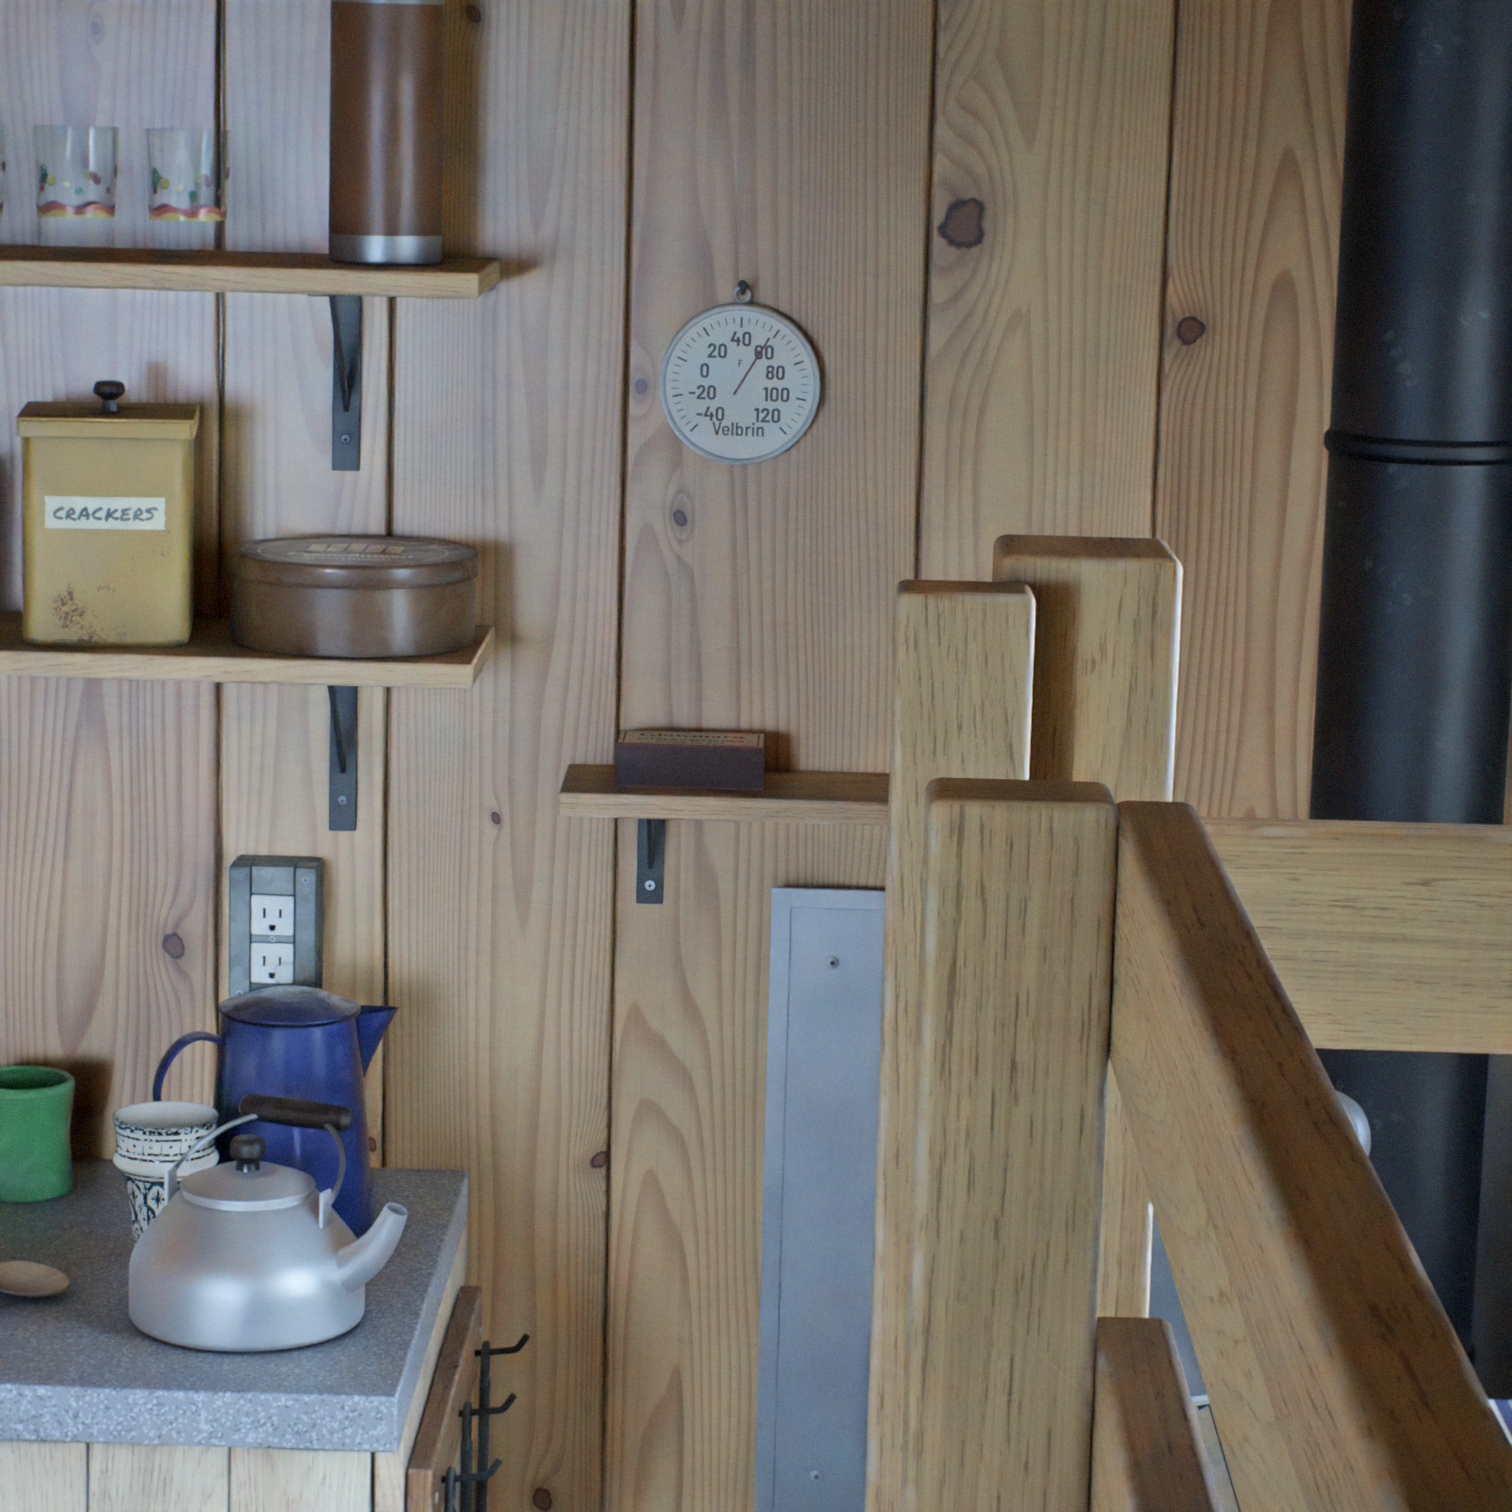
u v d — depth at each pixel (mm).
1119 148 3110
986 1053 1094
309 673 2983
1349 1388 630
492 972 3237
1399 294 2555
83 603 3009
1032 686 1540
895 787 1509
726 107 3111
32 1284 2916
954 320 3136
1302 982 1593
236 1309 2786
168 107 3120
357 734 3204
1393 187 2548
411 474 3167
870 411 3150
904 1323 1546
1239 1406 765
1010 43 3098
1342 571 2611
